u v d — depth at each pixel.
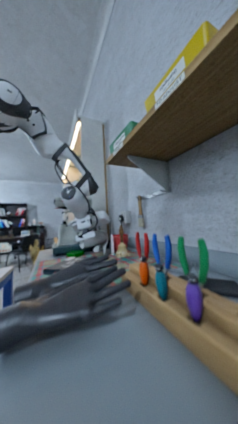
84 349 0.207
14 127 0.548
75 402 0.146
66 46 1.546
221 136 0.455
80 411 0.139
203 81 0.275
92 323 0.258
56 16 1.318
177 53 0.611
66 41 1.503
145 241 0.369
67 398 0.150
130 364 0.181
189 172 0.560
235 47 0.222
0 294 2.189
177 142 0.496
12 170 4.894
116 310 0.292
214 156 0.474
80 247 0.862
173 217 0.633
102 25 1.381
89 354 0.198
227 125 0.416
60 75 1.845
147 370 0.173
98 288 0.265
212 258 0.465
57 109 2.391
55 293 0.269
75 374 0.173
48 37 1.463
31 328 0.204
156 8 0.731
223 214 0.450
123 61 1.062
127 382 0.162
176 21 0.616
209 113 0.363
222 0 0.451
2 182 5.782
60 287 0.284
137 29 0.891
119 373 0.172
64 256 0.794
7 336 0.194
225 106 0.343
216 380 0.159
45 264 0.653
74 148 1.819
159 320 0.251
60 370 0.179
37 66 1.725
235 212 0.421
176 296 0.249
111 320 0.263
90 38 1.490
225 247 0.445
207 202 0.496
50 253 0.897
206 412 0.133
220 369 0.157
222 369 0.156
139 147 0.515
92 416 0.135
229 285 0.338
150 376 0.166
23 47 1.533
